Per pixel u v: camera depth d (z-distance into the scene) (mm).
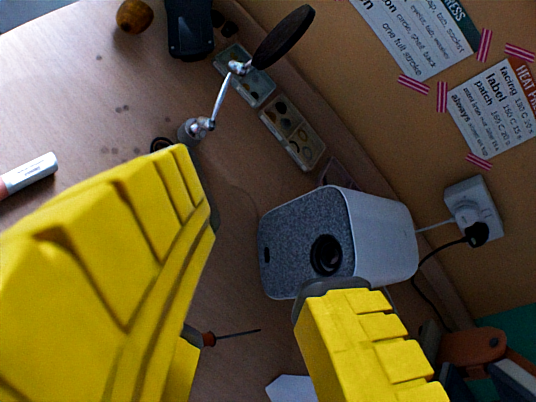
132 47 430
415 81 497
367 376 59
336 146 634
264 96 563
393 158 608
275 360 396
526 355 743
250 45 581
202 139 454
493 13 364
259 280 429
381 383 57
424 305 687
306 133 604
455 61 442
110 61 399
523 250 566
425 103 514
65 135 330
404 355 64
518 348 742
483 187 509
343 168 617
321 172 583
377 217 368
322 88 590
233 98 522
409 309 638
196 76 489
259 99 554
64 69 351
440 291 735
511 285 633
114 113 380
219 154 464
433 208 629
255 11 550
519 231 549
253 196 475
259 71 574
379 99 552
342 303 79
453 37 421
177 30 449
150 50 449
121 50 416
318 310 78
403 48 474
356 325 73
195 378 324
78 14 386
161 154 56
